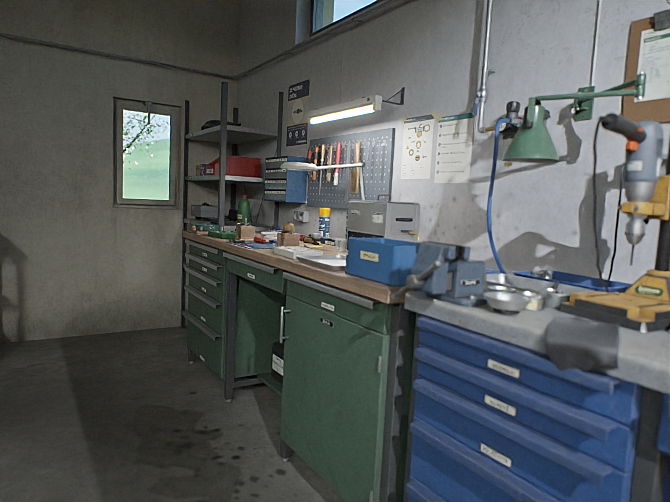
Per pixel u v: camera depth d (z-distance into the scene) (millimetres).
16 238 3521
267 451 2231
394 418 1512
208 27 4082
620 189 1452
